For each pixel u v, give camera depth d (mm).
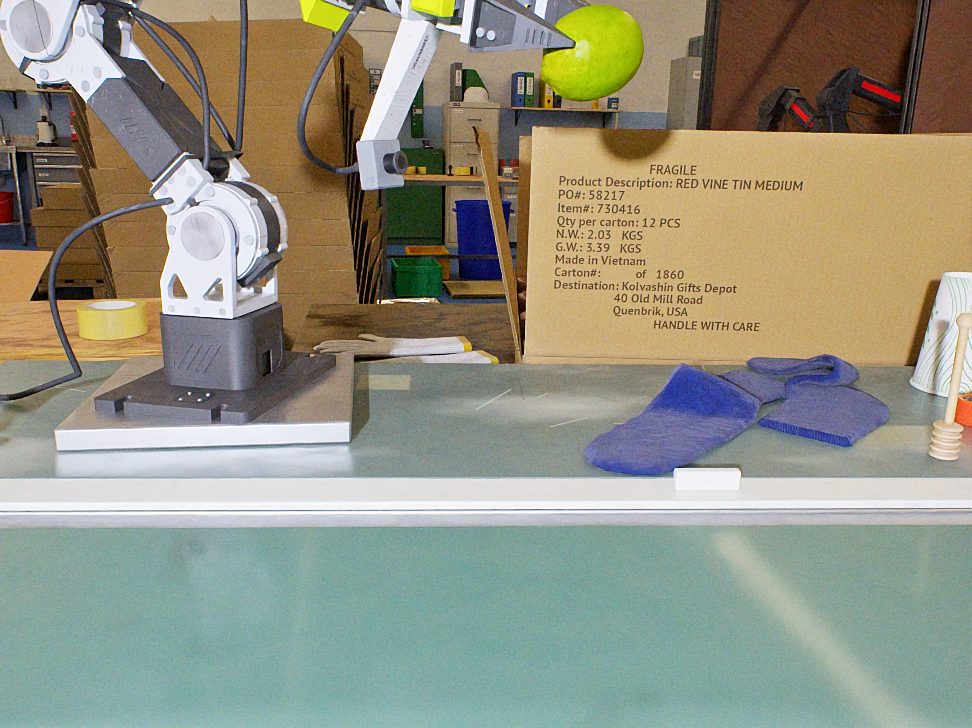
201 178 625
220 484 550
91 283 4903
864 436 668
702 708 349
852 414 697
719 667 376
